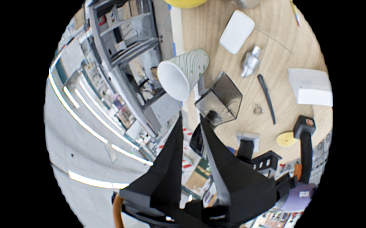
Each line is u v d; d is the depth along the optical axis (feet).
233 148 1.324
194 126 1.651
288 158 0.594
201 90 0.867
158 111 5.573
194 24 0.486
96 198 2.446
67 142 2.353
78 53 3.582
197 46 0.615
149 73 5.434
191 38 0.588
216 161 0.172
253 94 0.589
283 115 0.468
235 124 0.949
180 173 0.260
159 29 3.124
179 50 3.510
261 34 0.285
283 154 0.642
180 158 0.271
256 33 0.302
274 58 0.317
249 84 0.564
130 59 2.729
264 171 0.802
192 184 9.473
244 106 0.721
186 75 0.443
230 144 1.300
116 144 16.932
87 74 16.824
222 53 0.543
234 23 0.251
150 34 3.023
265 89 0.466
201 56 0.559
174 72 0.651
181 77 0.691
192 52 0.542
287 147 0.556
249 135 0.849
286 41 0.184
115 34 2.177
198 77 0.553
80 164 3.089
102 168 6.373
